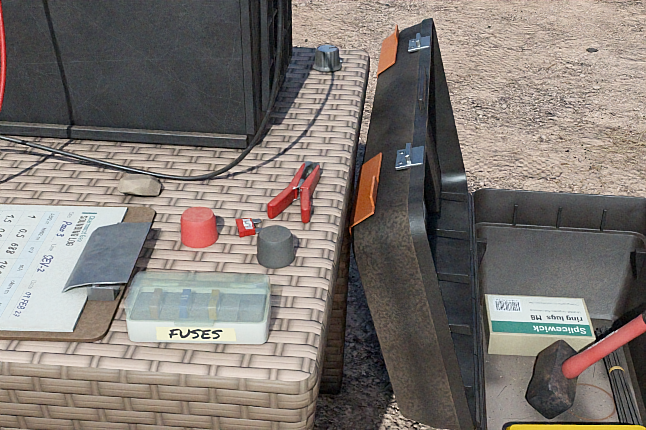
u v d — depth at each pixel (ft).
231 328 1.811
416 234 2.424
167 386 1.787
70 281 1.969
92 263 2.012
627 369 4.012
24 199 2.337
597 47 7.439
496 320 4.114
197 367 1.781
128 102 2.552
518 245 4.246
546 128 6.142
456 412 2.721
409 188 2.527
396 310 2.579
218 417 1.823
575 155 5.804
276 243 2.041
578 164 5.699
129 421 1.859
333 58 3.060
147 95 2.534
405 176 2.614
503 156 5.788
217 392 1.781
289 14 2.846
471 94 6.629
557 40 7.579
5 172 2.460
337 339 3.710
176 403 1.810
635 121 6.236
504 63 7.138
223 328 1.811
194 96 2.517
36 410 1.867
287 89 2.948
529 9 8.260
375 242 2.479
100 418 1.863
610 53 7.322
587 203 4.138
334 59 3.066
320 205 2.314
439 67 3.887
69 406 1.849
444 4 8.381
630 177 5.555
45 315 1.891
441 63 3.877
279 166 2.494
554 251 4.236
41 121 2.620
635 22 7.953
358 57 3.190
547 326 4.078
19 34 2.483
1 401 1.861
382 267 2.512
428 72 3.225
